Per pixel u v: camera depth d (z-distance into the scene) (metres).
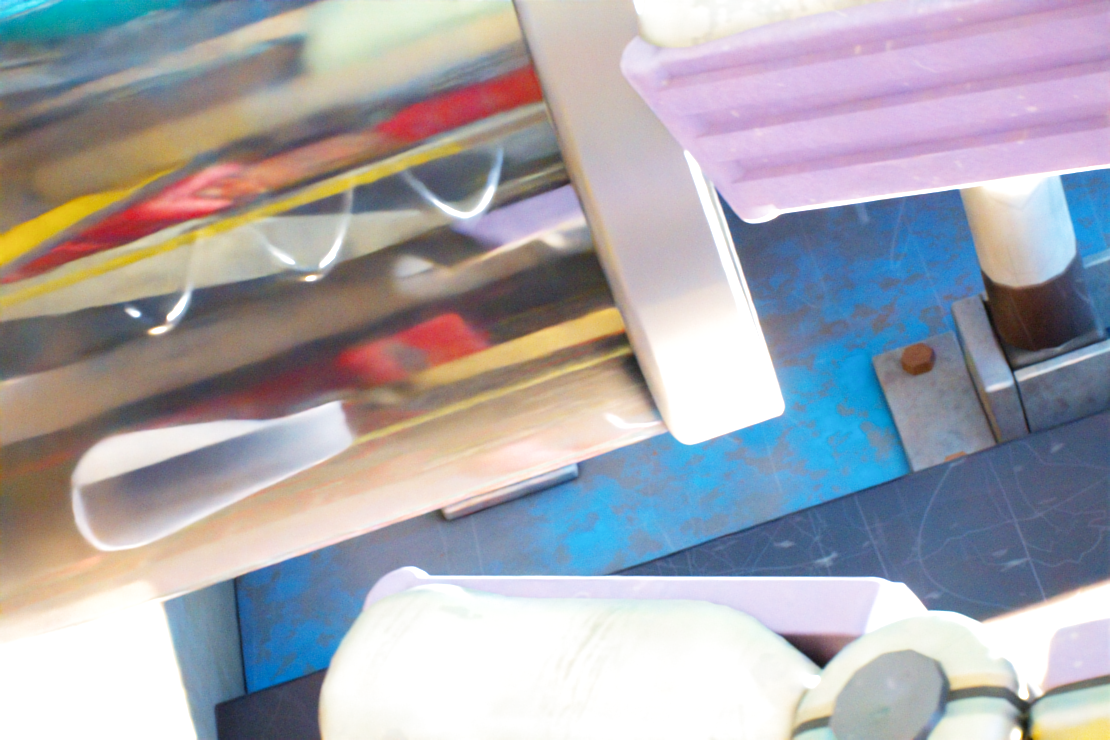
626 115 0.225
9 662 0.822
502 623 0.170
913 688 0.149
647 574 1.024
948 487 1.012
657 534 1.089
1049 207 1.015
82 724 0.873
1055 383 1.047
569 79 0.225
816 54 0.191
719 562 1.018
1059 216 1.021
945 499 1.008
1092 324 1.051
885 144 0.196
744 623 0.159
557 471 1.119
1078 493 0.993
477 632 0.170
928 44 0.186
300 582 1.126
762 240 1.186
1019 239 1.018
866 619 0.156
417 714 0.170
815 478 1.085
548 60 0.226
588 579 0.170
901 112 0.192
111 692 0.915
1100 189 1.150
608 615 0.166
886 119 0.193
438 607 0.173
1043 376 1.044
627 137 0.225
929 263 1.148
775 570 1.008
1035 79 0.185
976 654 0.149
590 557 1.091
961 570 0.984
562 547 1.098
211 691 1.044
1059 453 1.008
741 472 1.099
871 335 1.130
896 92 0.191
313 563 1.131
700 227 0.227
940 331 1.120
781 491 1.086
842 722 0.150
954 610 0.973
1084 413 1.057
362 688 0.174
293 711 1.028
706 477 1.102
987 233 1.022
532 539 1.106
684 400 0.238
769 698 0.156
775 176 0.201
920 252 1.154
